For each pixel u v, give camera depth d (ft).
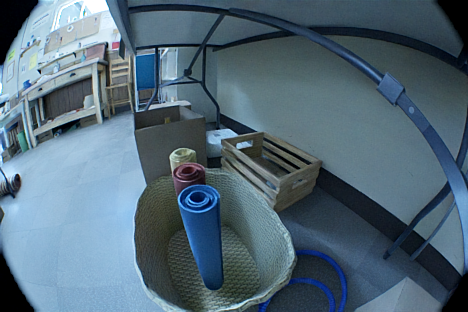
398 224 1.220
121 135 4.031
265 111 3.146
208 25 1.967
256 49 2.862
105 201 1.779
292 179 1.759
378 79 0.455
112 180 2.214
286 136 2.819
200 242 0.656
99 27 4.059
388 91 0.410
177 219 1.543
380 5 0.454
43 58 2.444
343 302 0.800
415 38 0.504
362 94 1.479
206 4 1.188
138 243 0.788
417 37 0.470
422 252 0.786
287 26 0.761
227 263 1.298
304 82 2.194
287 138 2.808
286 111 2.678
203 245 0.671
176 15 1.400
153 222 1.231
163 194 1.378
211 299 0.967
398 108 1.112
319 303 0.887
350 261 1.213
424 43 0.412
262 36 2.260
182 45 2.904
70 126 5.432
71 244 1.005
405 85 0.943
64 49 3.296
